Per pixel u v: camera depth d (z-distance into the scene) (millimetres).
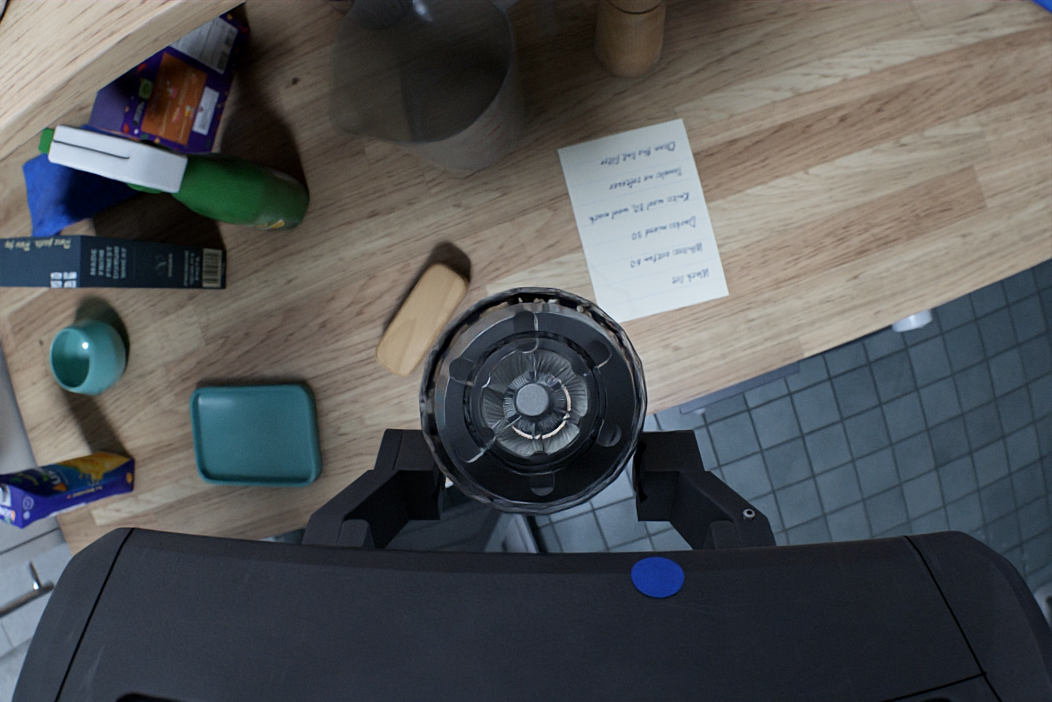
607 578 115
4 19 205
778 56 498
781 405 1395
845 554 117
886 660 97
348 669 99
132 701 91
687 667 99
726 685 96
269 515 569
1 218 584
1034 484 1339
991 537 1359
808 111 499
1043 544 1344
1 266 377
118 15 199
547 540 1467
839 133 498
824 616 106
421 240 538
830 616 106
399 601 111
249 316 558
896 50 487
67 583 108
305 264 550
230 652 100
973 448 1353
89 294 576
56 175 562
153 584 110
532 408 148
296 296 552
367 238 543
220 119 548
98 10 200
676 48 507
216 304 561
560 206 525
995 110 480
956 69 481
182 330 566
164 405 573
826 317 509
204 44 486
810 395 1387
